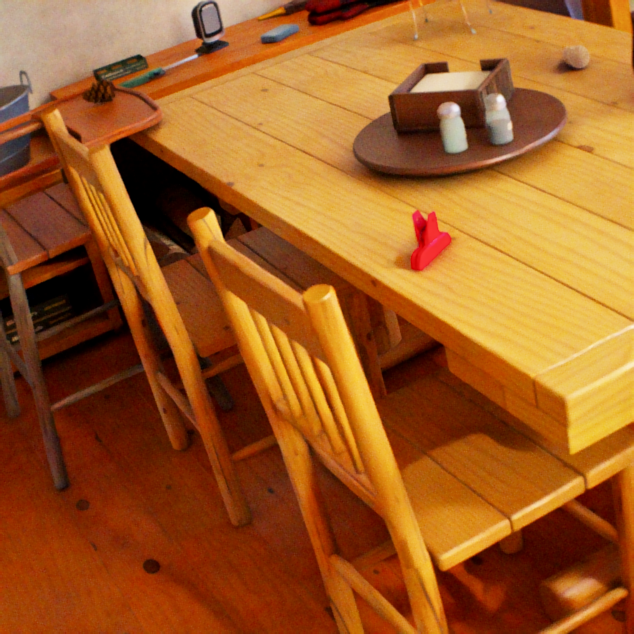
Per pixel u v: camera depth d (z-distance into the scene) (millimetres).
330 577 2255
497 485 1919
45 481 3120
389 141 2357
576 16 5067
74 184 2758
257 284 1776
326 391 1756
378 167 2260
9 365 3380
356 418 1661
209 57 3625
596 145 2218
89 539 2851
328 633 2387
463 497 1913
